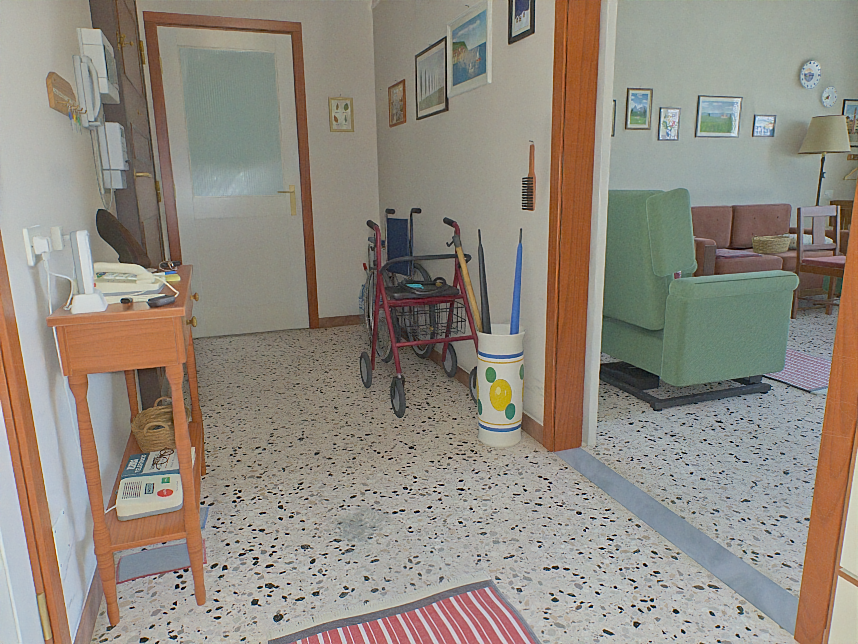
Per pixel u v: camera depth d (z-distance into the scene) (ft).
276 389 10.751
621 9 16.370
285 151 14.258
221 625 4.981
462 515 6.569
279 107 14.045
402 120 12.712
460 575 5.565
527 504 6.772
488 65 8.748
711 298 9.014
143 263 6.642
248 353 13.109
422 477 7.435
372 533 6.258
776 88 18.664
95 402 5.977
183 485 4.958
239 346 13.698
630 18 16.515
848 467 4.195
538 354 8.224
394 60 12.989
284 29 13.638
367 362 10.430
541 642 4.740
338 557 5.864
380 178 14.874
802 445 8.159
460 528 6.322
